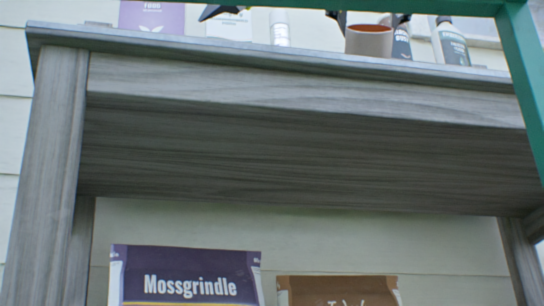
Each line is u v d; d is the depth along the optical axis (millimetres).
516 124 989
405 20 1078
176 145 1104
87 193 1248
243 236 1386
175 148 1113
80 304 1156
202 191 1270
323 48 1713
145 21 1411
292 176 1234
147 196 1275
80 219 1235
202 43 885
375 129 1095
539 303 1392
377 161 1200
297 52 919
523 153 1205
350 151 1159
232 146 1118
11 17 1520
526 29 772
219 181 1235
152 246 1069
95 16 1584
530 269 1430
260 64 915
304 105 907
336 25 1772
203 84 883
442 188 1323
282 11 1536
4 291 679
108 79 849
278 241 1400
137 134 1064
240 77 904
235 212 1412
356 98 937
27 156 762
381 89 957
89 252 1208
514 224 1482
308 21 1754
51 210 736
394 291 1197
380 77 961
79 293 1165
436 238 1503
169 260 1051
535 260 1446
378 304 1156
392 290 1197
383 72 950
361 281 1208
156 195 1274
